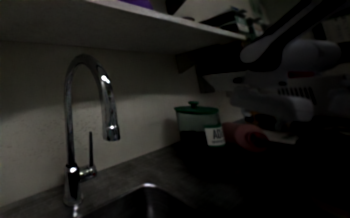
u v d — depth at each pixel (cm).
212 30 44.2
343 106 44.6
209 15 101.3
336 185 32.7
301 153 38.2
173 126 64.0
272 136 58.3
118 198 33.3
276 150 50.1
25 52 41.8
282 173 38.0
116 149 49.3
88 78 49.4
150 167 44.9
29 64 41.7
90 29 36.3
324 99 79.1
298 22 32.6
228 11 65.4
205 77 74.1
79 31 37.1
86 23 32.9
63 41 43.7
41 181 37.7
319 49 34.8
